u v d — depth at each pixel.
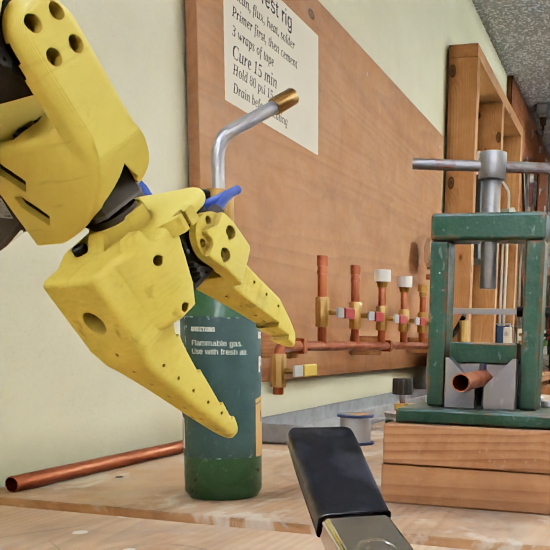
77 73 0.251
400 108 1.874
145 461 0.956
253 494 0.757
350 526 0.290
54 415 0.848
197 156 1.052
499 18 2.734
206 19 1.043
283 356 1.135
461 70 2.332
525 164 0.726
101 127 0.260
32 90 0.250
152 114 0.978
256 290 0.355
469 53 2.318
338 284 1.566
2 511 0.587
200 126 1.047
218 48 1.076
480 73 2.460
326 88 1.441
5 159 0.278
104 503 0.715
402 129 1.900
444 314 0.748
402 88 1.946
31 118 0.286
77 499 0.730
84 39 0.252
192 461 0.736
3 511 0.587
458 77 2.337
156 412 1.031
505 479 0.712
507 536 0.628
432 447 0.724
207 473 0.731
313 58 1.376
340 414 1.142
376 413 1.443
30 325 0.806
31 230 0.304
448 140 2.375
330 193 1.494
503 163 0.720
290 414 1.311
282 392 1.147
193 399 0.326
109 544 0.502
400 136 1.889
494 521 0.679
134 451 0.933
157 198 0.314
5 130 0.279
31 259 0.801
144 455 0.945
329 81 1.452
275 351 1.137
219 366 0.713
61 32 0.245
